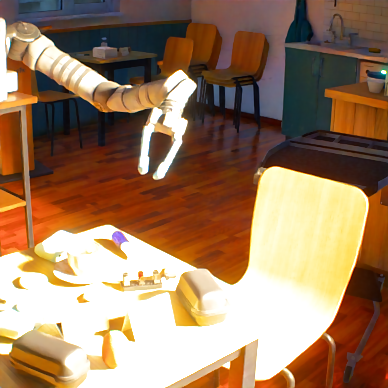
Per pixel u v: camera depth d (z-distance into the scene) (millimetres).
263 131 5884
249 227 3683
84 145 5293
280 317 1306
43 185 4303
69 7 5484
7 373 1076
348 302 2845
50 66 1933
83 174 4550
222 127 5987
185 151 5171
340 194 1865
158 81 1733
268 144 5447
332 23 5395
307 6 5542
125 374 1098
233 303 1356
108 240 1656
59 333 1218
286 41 5751
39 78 5403
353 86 3027
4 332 1170
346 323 2666
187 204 4018
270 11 5849
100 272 1462
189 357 1157
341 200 1862
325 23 5447
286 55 5138
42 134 5590
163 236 3533
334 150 2567
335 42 5303
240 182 4454
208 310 1243
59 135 5604
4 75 1908
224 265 3204
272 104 6118
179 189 4285
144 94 1770
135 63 5300
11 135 4368
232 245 3439
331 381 1846
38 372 1024
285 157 2487
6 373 1076
